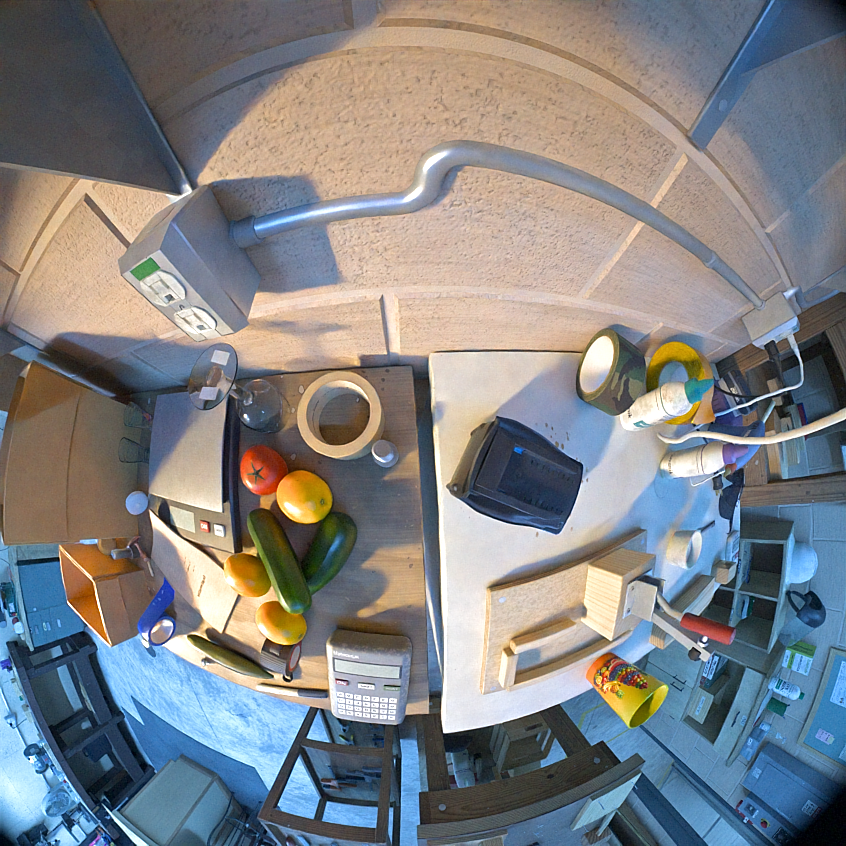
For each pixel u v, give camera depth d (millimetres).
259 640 219
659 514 233
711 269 101
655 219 85
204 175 73
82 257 65
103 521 180
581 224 124
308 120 64
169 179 61
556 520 202
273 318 233
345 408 337
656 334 254
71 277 70
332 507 297
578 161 76
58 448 117
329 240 153
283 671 158
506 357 320
